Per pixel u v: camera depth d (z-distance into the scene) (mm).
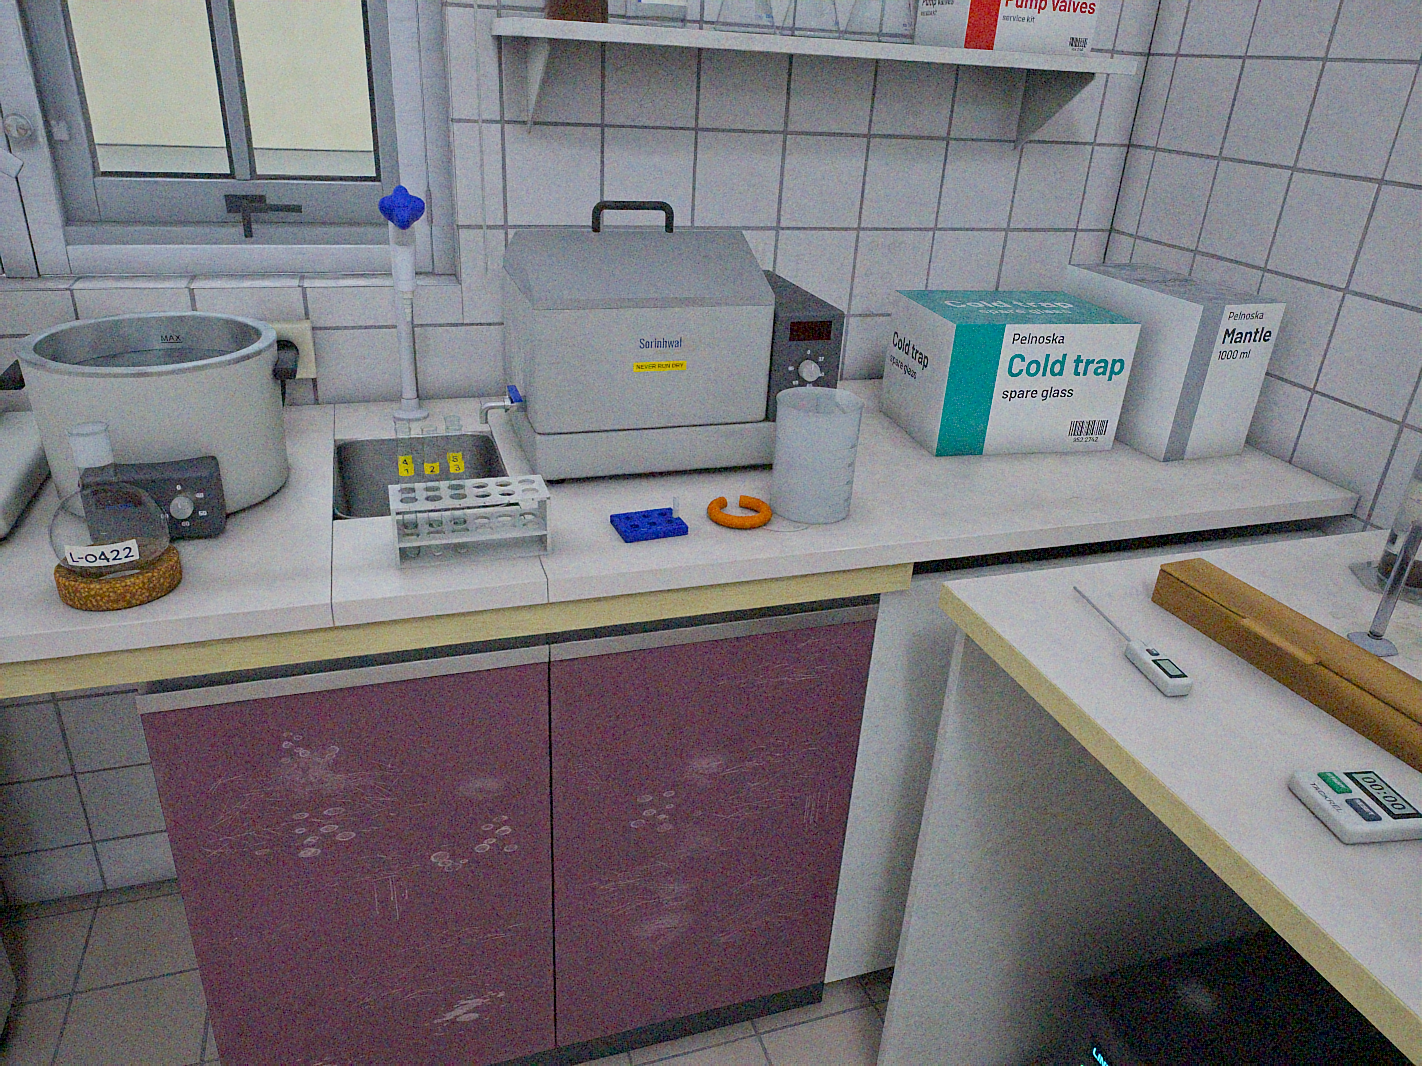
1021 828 1336
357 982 1276
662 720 1254
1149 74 1762
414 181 1535
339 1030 1300
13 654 937
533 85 1397
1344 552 1264
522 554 1127
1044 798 1324
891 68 1625
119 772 1715
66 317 1403
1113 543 1955
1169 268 1757
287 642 1032
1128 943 1538
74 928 1728
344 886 1206
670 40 1295
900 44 1392
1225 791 822
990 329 1422
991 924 1405
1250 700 946
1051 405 1500
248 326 1245
